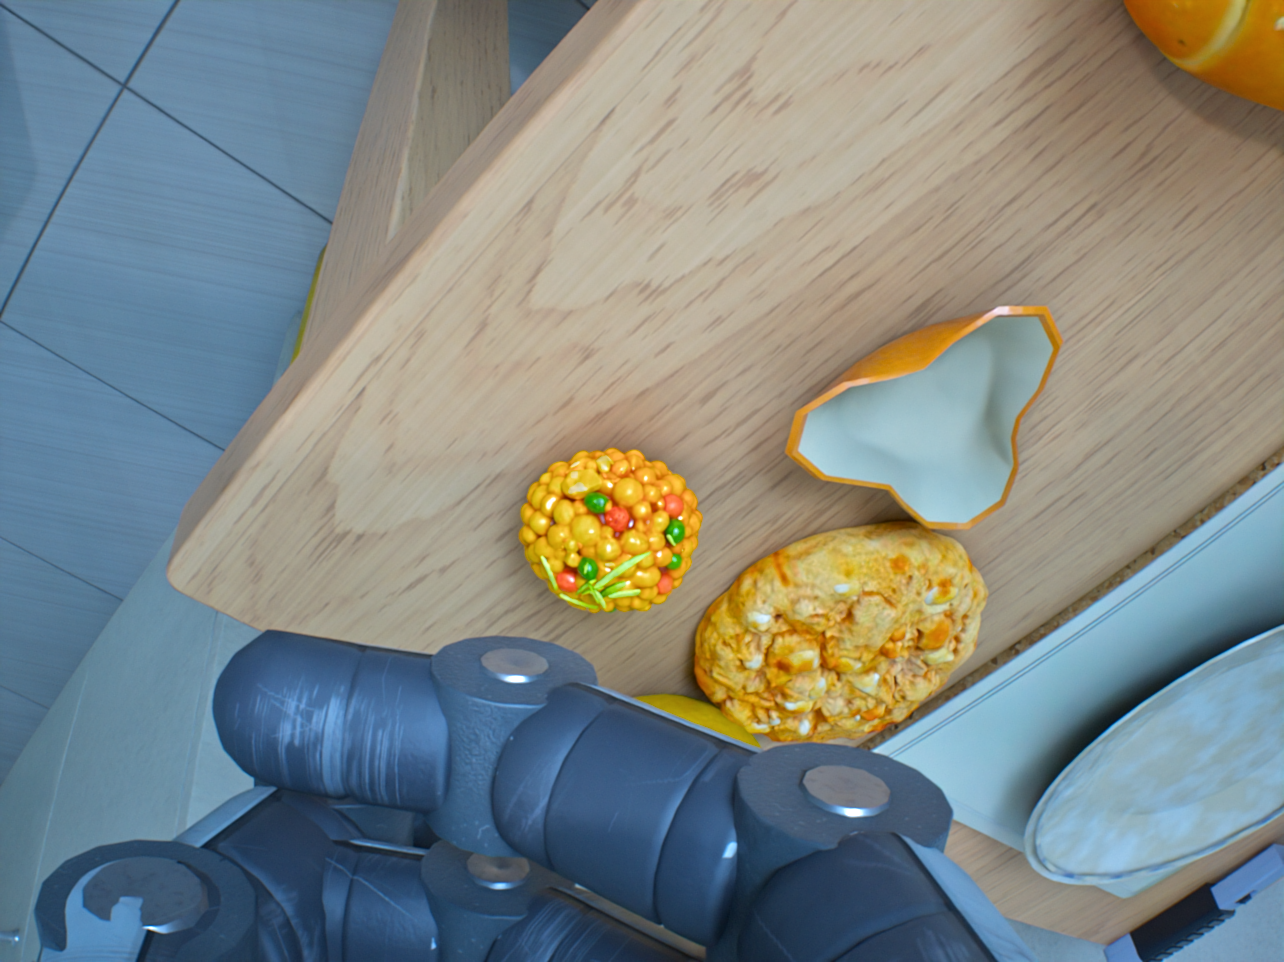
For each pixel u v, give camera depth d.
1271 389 0.282
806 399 0.262
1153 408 0.280
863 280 0.241
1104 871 0.441
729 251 0.232
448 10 0.577
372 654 0.094
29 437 1.123
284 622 0.291
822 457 0.252
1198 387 0.277
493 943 0.092
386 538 0.275
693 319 0.243
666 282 0.235
